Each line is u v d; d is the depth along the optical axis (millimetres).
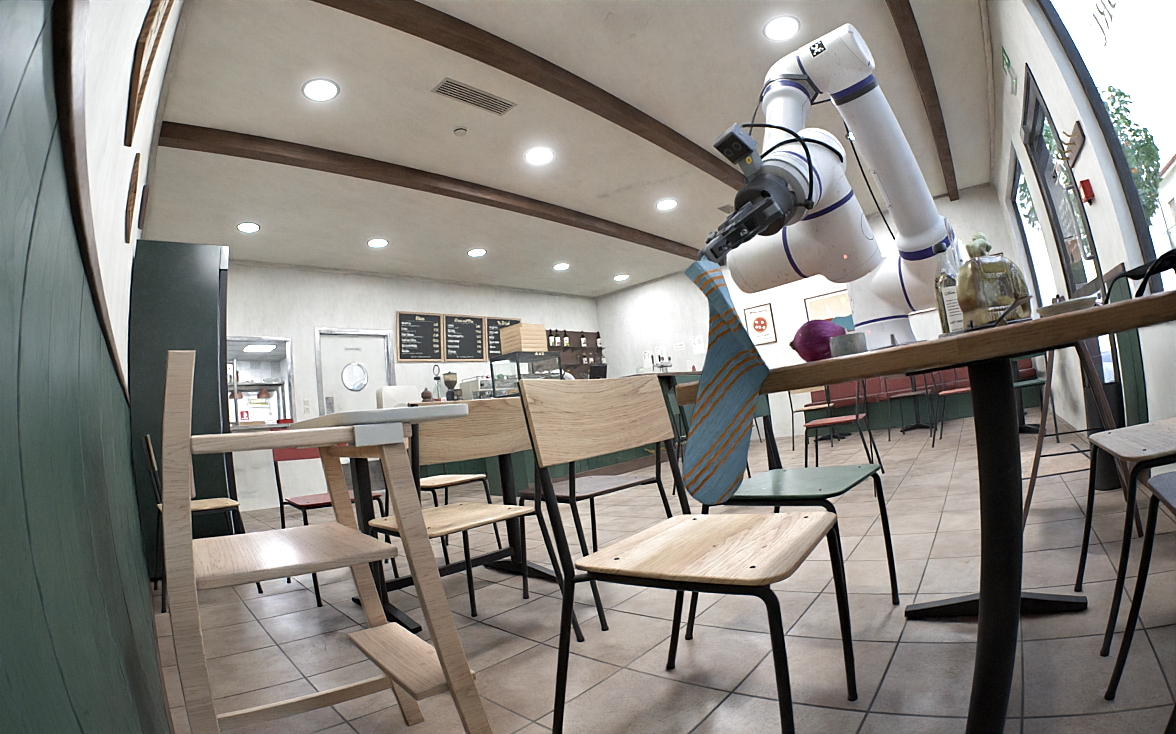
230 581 570
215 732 473
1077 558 1070
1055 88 1594
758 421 7534
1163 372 1114
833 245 701
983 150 4243
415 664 819
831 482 1238
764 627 1357
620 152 4244
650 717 983
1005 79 2521
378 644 911
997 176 4557
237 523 2500
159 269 2383
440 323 7149
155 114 2231
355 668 1315
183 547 522
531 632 1580
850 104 970
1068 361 2891
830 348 578
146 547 2077
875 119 959
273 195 3976
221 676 1158
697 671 1170
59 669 175
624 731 939
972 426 4348
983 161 4514
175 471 537
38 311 244
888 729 723
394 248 5822
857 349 546
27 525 187
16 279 188
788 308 7219
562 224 5821
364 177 3788
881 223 6216
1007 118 2958
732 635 1349
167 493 523
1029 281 4404
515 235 5988
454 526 1350
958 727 642
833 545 928
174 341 2411
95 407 608
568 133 3840
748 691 1019
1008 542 504
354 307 6306
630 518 3292
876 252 699
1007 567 500
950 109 3501
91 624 306
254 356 10287
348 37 2371
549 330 8760
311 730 940
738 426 562
